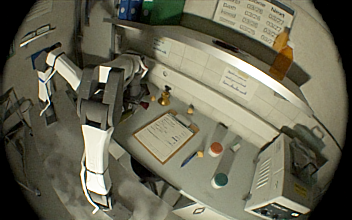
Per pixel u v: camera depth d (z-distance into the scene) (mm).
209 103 779
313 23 256
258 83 591
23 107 997
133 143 622
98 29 1176
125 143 610
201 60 714
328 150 399
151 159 582
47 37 1037
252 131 736
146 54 908
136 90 533
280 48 442
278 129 616
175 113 830
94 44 1350
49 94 475
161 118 775
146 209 387
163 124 745
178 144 668
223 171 599
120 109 289
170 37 462
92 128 247
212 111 841
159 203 415
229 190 523
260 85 590
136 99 540
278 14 361
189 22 639
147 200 415
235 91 687
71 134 523
